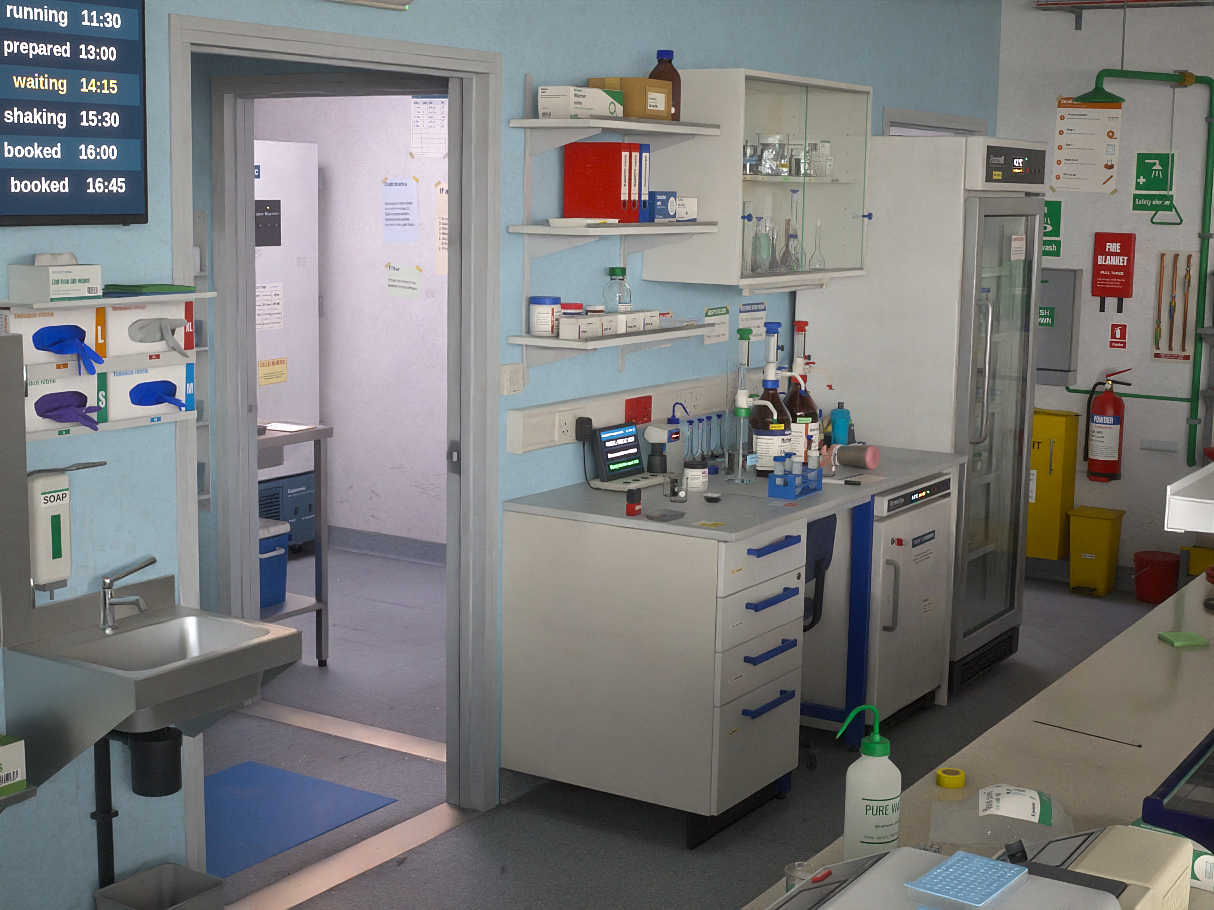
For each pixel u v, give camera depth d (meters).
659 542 4.667
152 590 3.812
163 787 3.592
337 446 8.471
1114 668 3.300
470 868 4.580
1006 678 6.459
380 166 8.118
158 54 3.690
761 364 6.213
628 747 4.802
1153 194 7.649
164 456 3.821
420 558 8.270
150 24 3.662
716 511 4.836
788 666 4.966
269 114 8.452
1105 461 7.746
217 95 5.607
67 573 3.498
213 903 3.679
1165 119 7.583
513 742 5.018
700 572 4.609
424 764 5.396
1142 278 7.723
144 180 3.606
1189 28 7.479
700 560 4.605
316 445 6.336
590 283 5.213
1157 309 7.692
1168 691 3.151
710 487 5.220
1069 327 7.824
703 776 4.681
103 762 3.708
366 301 8.262
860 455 5.581
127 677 3.300
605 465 5.133
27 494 3.263
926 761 5.503
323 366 8.458
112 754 3.773
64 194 3.432
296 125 8.367
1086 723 2.954
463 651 4.943
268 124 8.463
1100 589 7.792
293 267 8.027
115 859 3.808
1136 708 3.044
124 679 3.301
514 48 4.772
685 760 4.706
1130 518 7.883
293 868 4.554
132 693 3.294
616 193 4.882
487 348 4.786
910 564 5.717
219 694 3.549
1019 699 6.192
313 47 4.080
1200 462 7.682
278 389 8.022
